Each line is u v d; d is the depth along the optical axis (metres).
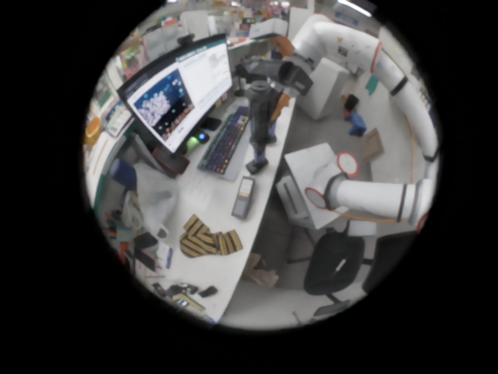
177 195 0.393
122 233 0.203
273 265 0.804
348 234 0.420
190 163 0.484
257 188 0.439
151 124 0.262
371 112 1.415
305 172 0.618
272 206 1.108
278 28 0.110
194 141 0.549
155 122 0.275
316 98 1.513
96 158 0.145
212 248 0.301
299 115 1.813
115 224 0.198
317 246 0.564
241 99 0.734
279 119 0.638
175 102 0.327
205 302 0.174
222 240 0.308
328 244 0.545
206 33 0.495
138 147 0.320
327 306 0.185
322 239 0.582
